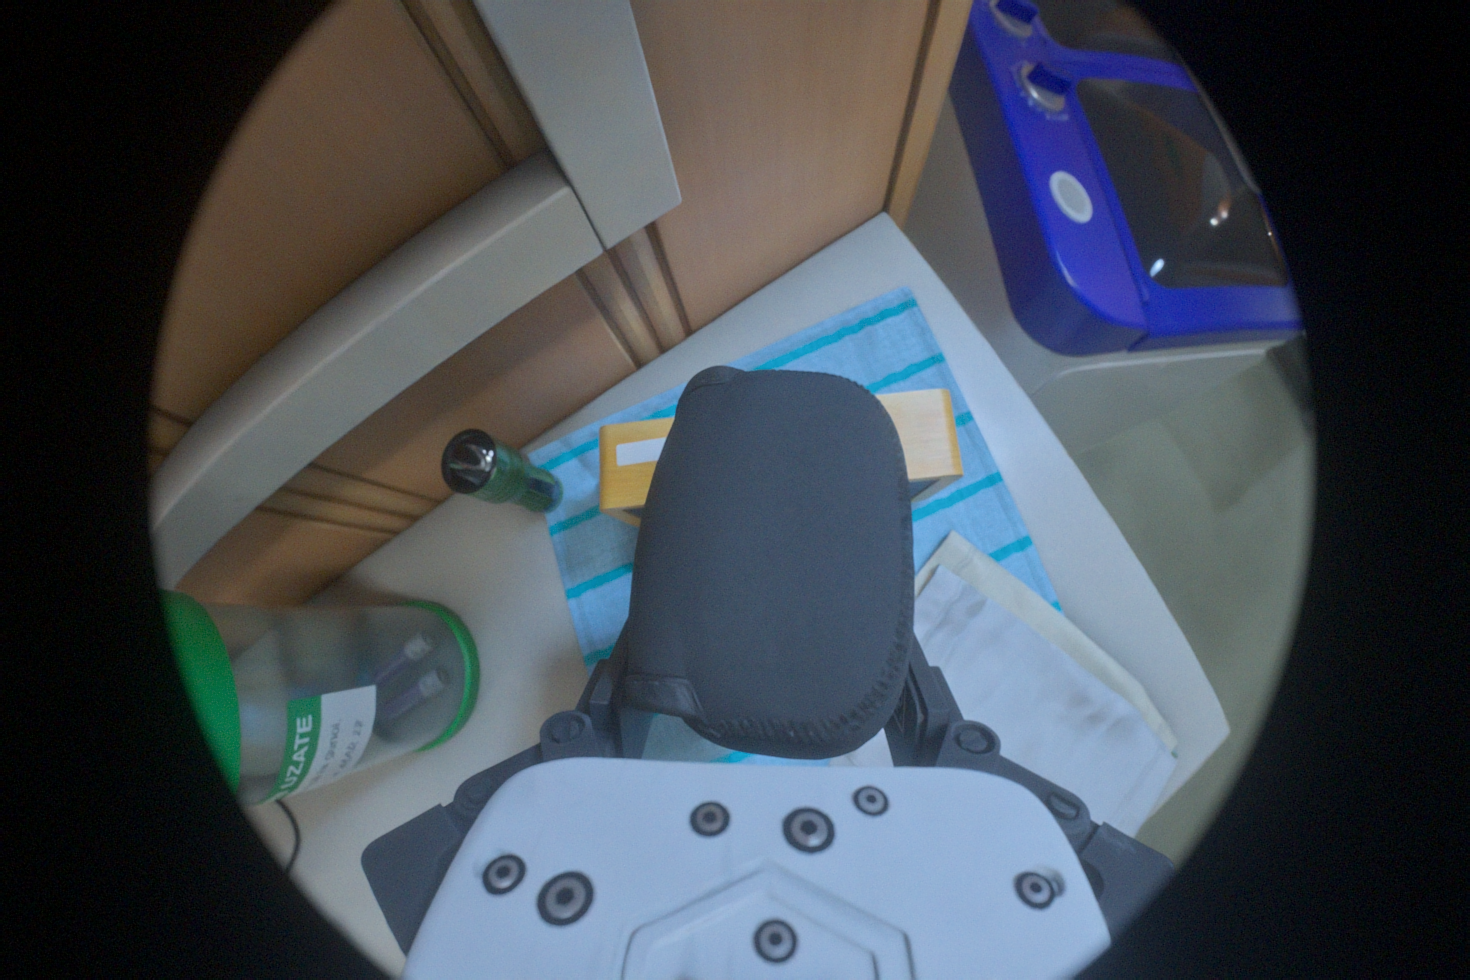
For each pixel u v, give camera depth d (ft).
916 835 0.237
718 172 0.827
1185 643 0.948
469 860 0.229
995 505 1.048
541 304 0.850
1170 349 1.524
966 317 1.145
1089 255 1.342
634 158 0.610
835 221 1.156
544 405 1.108
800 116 0.817
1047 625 0.952
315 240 0.530
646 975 0.181
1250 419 3.487
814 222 1.112
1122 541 1.007
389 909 0.255
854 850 0.231
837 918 0.200
